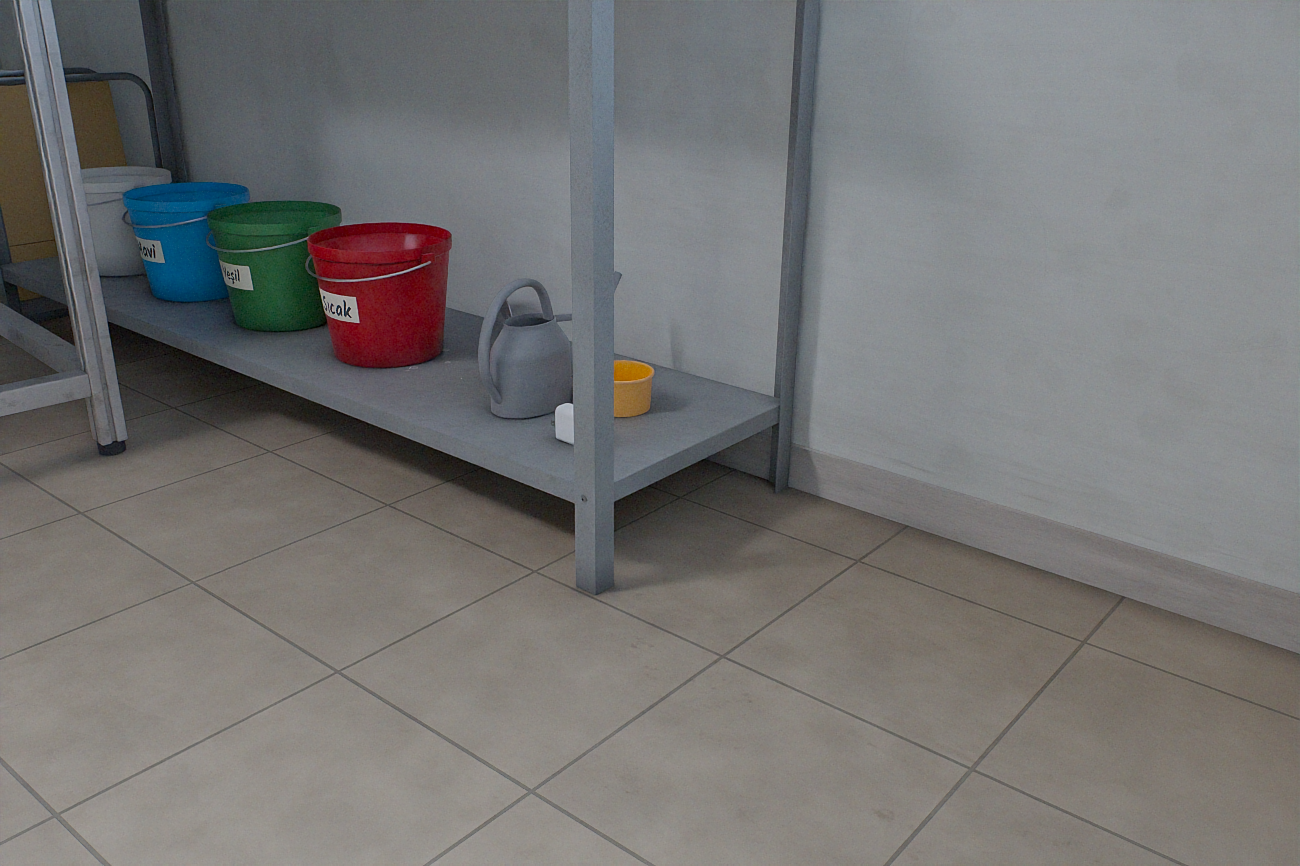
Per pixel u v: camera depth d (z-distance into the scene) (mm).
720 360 1720
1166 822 1016
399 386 1665
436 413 1563
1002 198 1365
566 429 1454
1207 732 1141
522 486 1676
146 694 1173
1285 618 1280
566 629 1305
